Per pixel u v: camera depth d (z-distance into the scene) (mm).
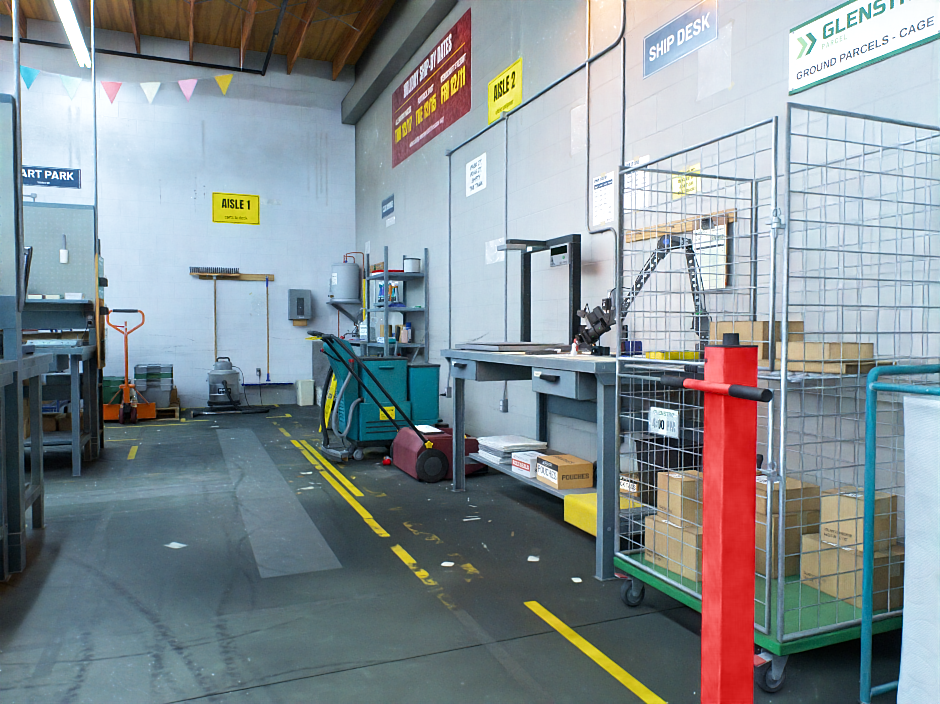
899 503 2375
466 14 5909
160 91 8833
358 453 5433
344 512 3906
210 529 3575
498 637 2325
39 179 8362
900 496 2372
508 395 5240
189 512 3906
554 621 2451
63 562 3071
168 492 4383
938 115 2236
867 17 2454
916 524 1798
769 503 1912
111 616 2494
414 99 7257
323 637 2325
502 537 3438
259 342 9385
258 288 9358
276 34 7878
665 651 2224
